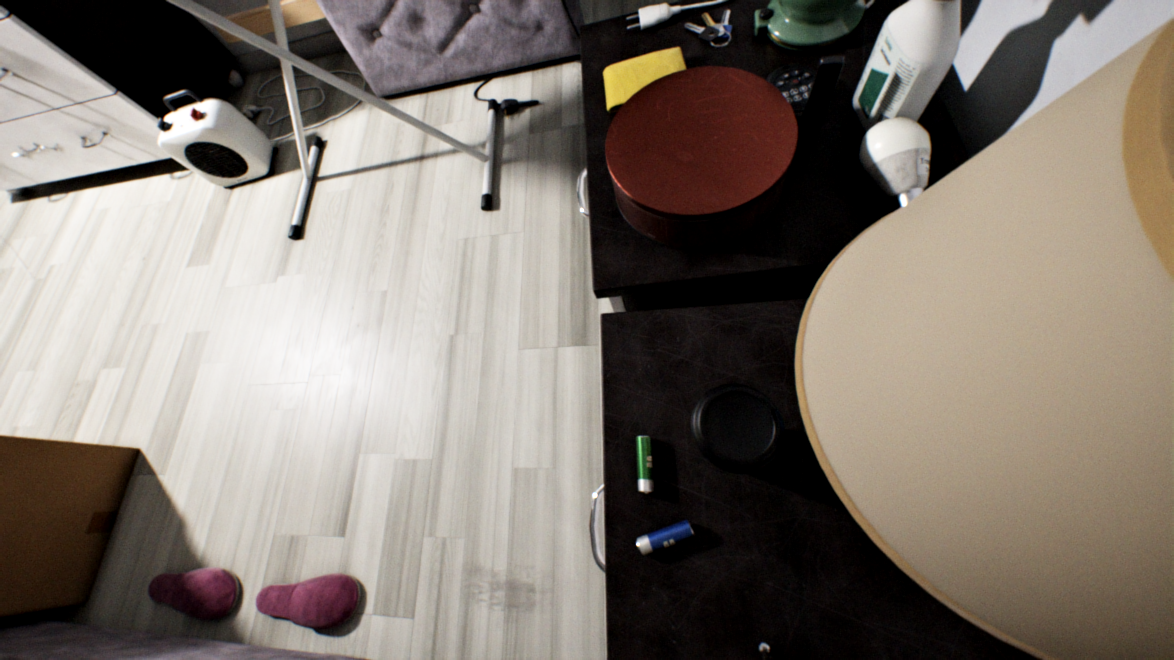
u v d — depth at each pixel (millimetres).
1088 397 123
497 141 1369
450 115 1461
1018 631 199
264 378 1258
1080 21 381
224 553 1094
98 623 1108
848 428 227
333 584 966
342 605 951
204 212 1589
